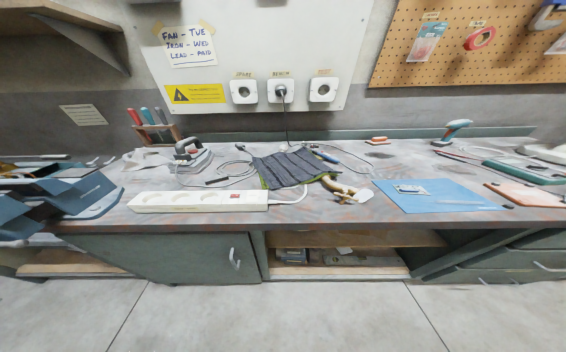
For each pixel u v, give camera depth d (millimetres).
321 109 618
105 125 771
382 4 488
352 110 718
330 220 344
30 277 890
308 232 687
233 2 420
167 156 667
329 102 599
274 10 430
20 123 765
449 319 760
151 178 514
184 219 356
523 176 457
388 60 570
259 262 607
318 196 415
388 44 539
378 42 551
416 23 502
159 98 683
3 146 858
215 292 880
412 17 493
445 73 598
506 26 507
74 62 593
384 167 542
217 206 353
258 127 777
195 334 735
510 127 742
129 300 857
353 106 705
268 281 922
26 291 906
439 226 349
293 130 788
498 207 362
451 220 336
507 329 726
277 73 533
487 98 681
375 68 587
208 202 351
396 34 521
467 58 565
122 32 531
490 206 366
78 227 355
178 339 722
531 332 715
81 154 895
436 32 490
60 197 330
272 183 451
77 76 625
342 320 766
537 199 371
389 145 718
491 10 482
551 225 345
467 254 552
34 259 898
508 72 595
